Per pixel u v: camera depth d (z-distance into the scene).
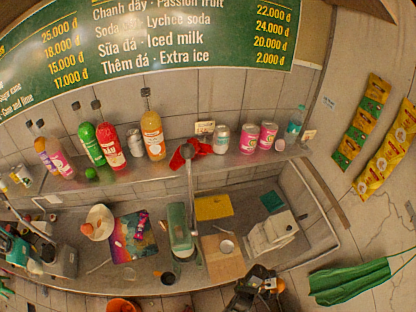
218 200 1.112
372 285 0.271
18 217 0.465
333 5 0.319
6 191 0.508
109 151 0.544
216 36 0.456
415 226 0.160
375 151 0.404
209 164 0.654
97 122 0.613
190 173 0.452
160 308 1.192
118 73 0.483
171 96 0.615
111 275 0.746
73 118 0.565
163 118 0.679
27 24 0.203
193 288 0.730
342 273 0.501
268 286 0.401
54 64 0.372
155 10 0.356
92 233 0.884
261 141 0.700
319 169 0.777
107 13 0.320
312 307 0.687
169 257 0.856
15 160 0.585
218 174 1.030
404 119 0.220
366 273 0.342
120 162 0.600
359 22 0.251
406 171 0.245
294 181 1.022
